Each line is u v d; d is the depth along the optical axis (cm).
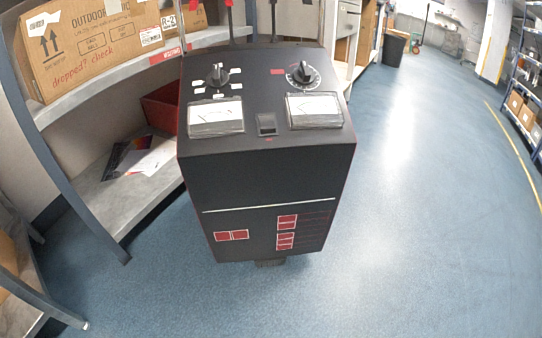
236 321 56.5
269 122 37.0
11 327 28.6
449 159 102.3
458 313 48.1
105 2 34.3
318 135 37.3
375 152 106.3
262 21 88.7
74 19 30.2
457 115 145.8
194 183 40.4
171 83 106.3
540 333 24.6
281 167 39.8
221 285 64.3
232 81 39.6
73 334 48.0
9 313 31.3
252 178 41.0
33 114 33.3
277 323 55.8
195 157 36.3
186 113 37.9
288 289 62.7
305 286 63.1
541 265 45.5
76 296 57.9
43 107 34.9
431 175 93.5
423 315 51.1
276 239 56.8
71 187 44.3
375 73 203.8
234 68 40.4
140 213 68.9
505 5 140.8
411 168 97.4
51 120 34.3
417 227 74.0
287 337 52.8
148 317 56.2
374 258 67.4
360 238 73.2
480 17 338.4
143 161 86.6
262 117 37.2
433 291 55.8
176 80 108.0
